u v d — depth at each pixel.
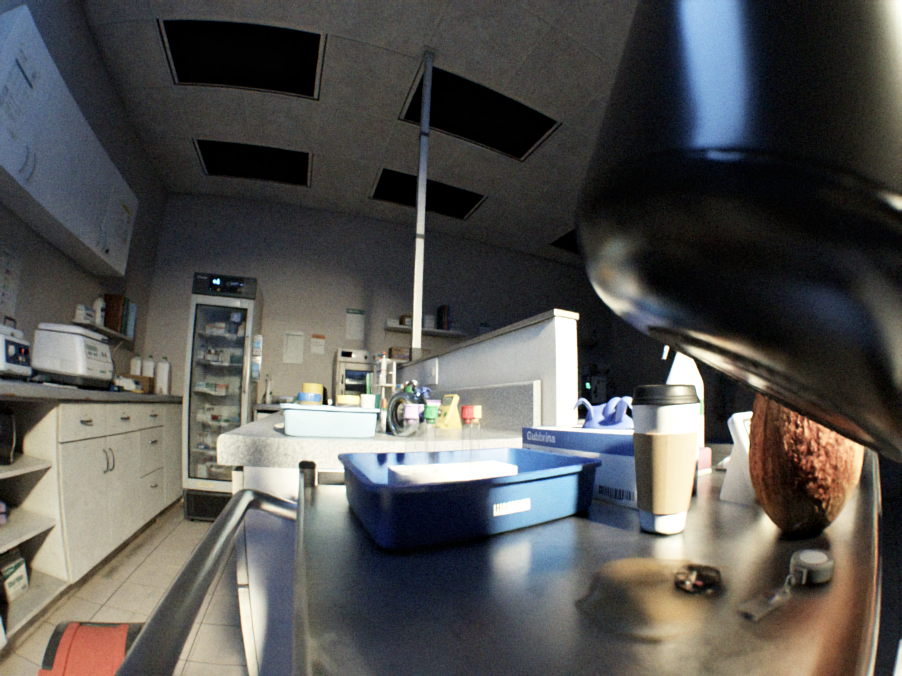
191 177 2.822
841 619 0.079
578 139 2.627
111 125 1.608
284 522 0.507
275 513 0.390
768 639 0.097
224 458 0.476
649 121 0.053
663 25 0.052
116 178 1.542
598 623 0.150
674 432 0.253
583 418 4.321
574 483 0.334
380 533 0.247
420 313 1.727
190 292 3.044
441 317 4.095
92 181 1.265
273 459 0.512
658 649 0.120
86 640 0.333
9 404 0.733
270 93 2.089
